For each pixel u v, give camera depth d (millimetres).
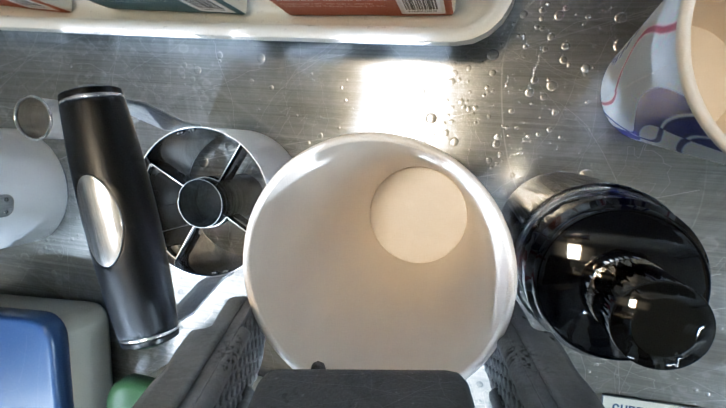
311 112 274
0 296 333
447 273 229
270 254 161
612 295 120
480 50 247
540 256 151
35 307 308
